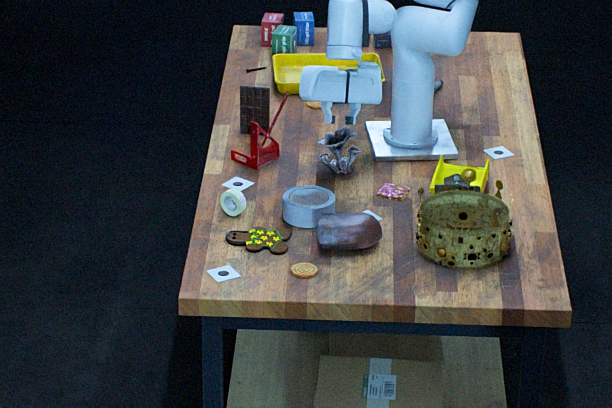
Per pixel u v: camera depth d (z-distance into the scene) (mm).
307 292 3479
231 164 3985
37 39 6882
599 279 5256
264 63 4511
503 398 4302
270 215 3767
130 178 5813
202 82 6528
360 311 3450
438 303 3447
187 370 4782
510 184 3914
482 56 4572
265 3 7251
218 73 6606
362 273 3549
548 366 4824
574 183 5824
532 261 3603
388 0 7301
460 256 3558
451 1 3927
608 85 6554
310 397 4295
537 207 3817
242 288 3489
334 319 3461
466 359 4458
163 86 6491
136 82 6520
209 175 3934
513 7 7248
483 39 4677
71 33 6930
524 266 3584
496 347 4511
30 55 6737
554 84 6555
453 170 3920
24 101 6354
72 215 5575
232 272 3543
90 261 5312
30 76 6557
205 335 3548
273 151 4002
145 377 4748
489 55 4579
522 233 3710
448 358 4461
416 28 3921
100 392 4680
